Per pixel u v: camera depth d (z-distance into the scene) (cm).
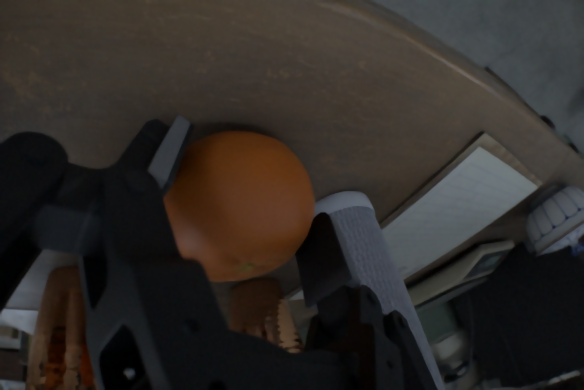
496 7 89.8
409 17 90.7
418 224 24.0
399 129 13.5
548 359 51.1
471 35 101.2
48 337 12.2
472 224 29.8
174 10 6.6
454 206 23.1
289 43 8.5
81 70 7.0
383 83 10.8
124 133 9.5
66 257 15.0
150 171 5.6
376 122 12.7
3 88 6.1
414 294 50.4
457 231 30.1
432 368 11.5
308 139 12.5
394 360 6.2
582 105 169.6
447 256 42.5
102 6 5.8
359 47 9.2
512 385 58.6
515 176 21.9
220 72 8.7
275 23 7.8
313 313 49.8
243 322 23.1
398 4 85.6
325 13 7.9
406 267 37.0
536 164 22.5
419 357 8.4
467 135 15.4
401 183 18.0
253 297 24.4
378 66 10.0
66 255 14.9
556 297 52.8
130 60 7.4
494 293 69.9
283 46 8.5
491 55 112.4
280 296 25.7
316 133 12.3
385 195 18.8
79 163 9.8
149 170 5.6
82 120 8.4
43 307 13.6
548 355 51.4
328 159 14.1
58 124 8.1
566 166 26.2
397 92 11.4
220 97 9.6
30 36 5.4
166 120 9.6
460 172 18.0
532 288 59.4
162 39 7.2
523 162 21.1
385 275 14.1
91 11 5.7
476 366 75.7
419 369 7.8
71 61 6.6
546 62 121.5
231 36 7.8
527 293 60.6
